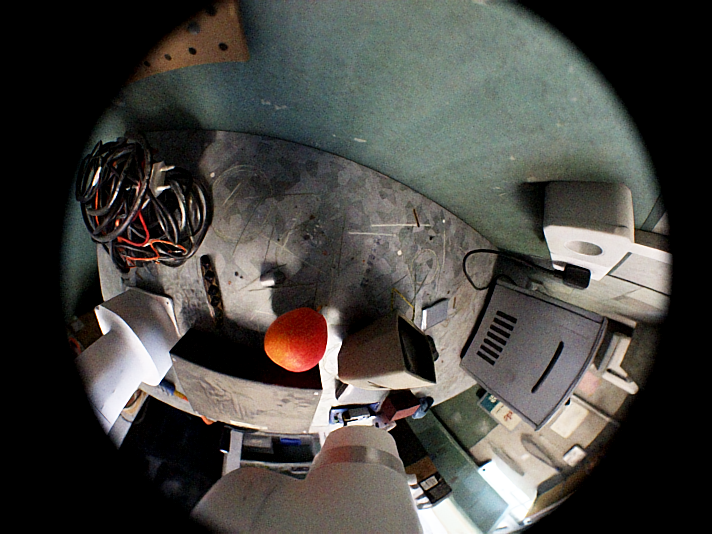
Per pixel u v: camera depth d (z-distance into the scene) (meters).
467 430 0.977
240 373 0.129
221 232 0.143
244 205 0.147
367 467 0.051
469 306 0.335
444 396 0.454
